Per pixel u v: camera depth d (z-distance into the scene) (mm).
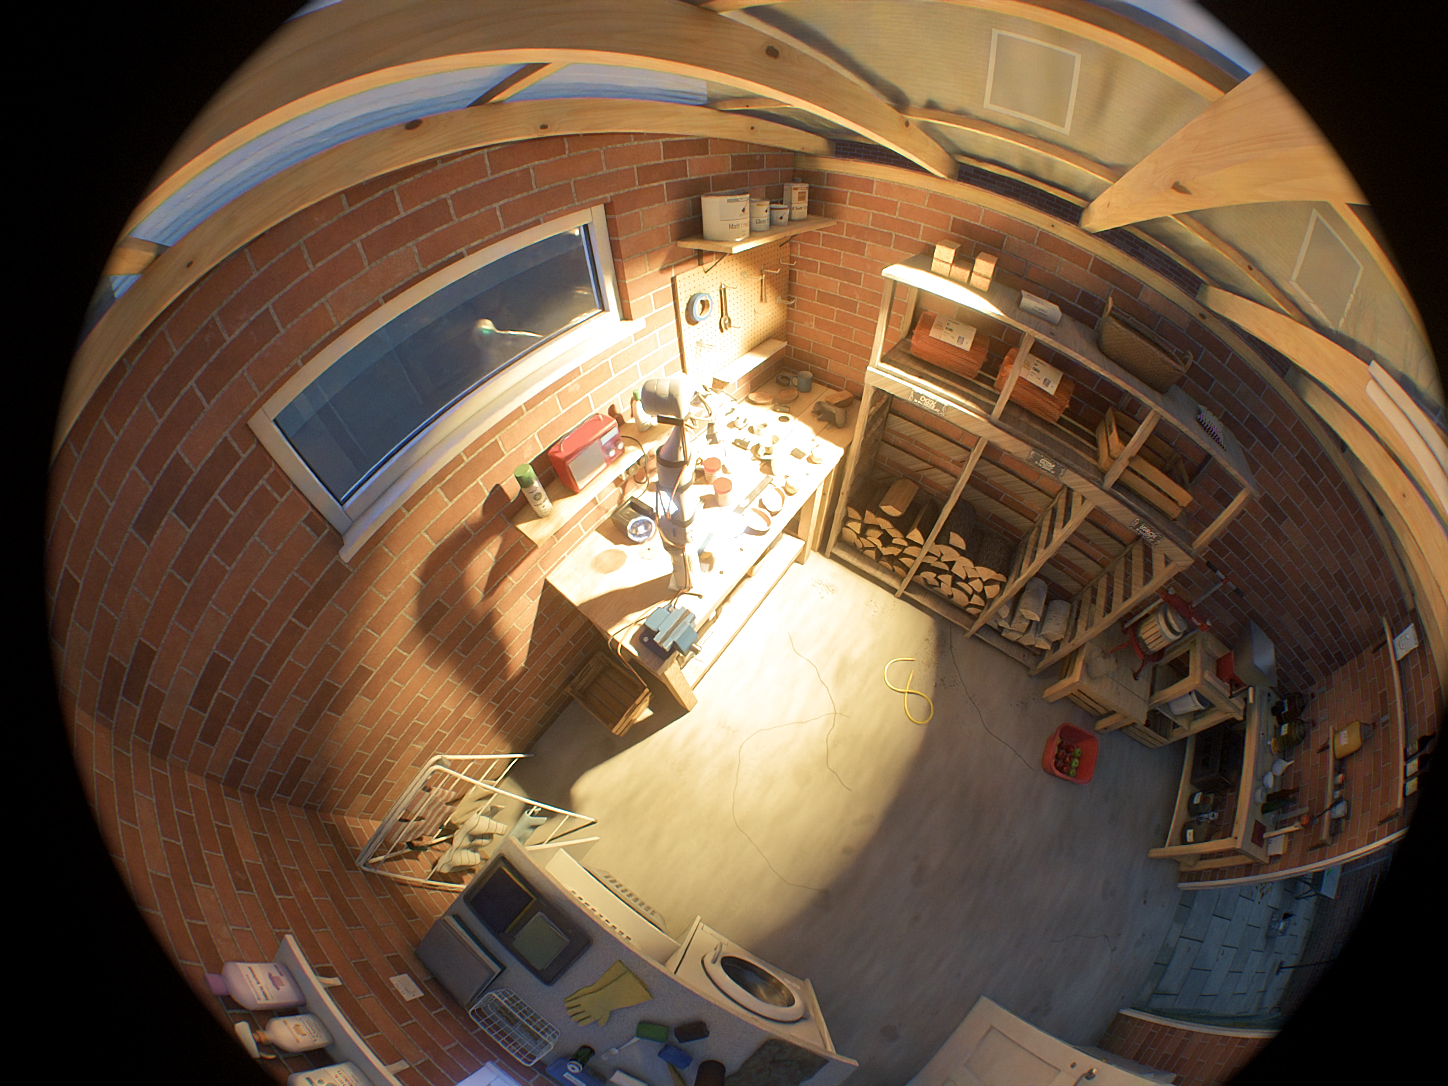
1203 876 907
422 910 773
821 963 1289
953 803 1720
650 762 1877
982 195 964
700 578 1436
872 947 1322
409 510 843
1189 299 681
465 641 1215
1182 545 982
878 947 1318
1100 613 1558
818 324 1869
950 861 1546
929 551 2088
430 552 958
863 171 1138
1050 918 1247
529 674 1620
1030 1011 898
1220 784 1155
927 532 2107
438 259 574
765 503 1609
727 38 219
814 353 2020
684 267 1216
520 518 1183
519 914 753
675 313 1322
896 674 2135
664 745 1929
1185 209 166
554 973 673
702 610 1390
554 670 1777
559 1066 425
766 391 2089
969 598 2140
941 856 1568
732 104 711
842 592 2423
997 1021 798
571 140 607
